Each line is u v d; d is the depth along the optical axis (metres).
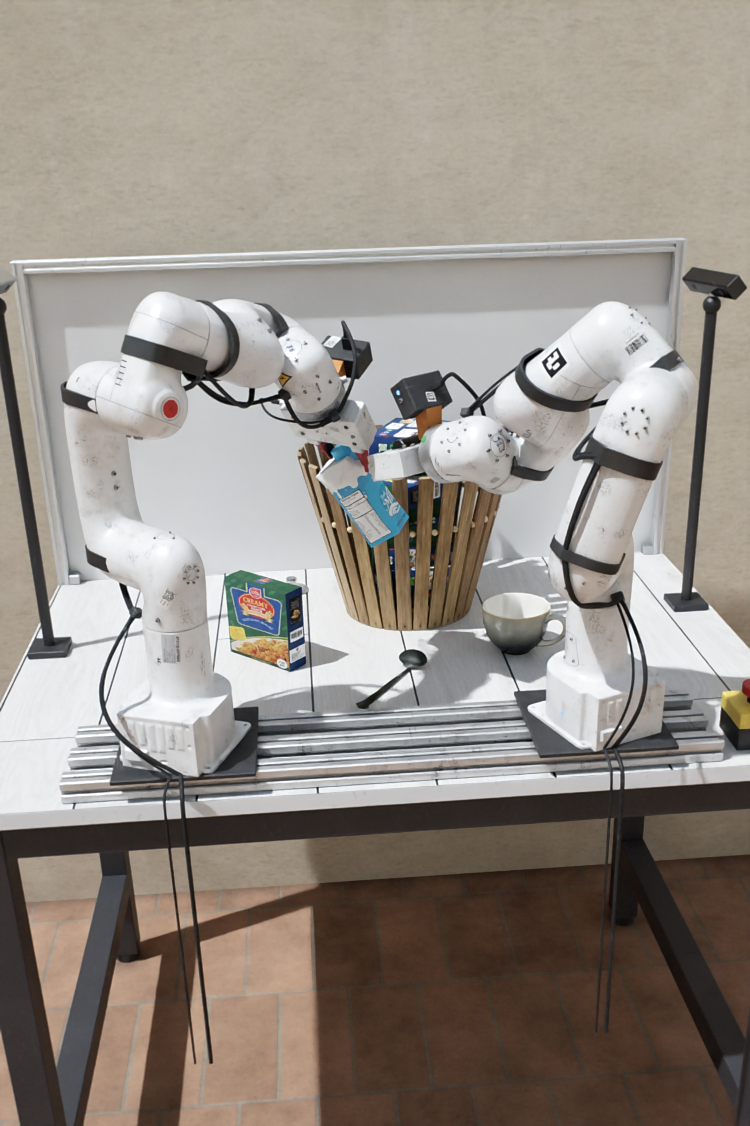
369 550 1.804
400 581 1.820
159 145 2.005
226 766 1.422
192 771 1.399
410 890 2.617
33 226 2.042
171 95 1.975
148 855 2.586
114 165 2.012
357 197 2.064
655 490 2.148
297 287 1.952
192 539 2.116
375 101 2.003
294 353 1.421
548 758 1.450
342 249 1.938
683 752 1.469
